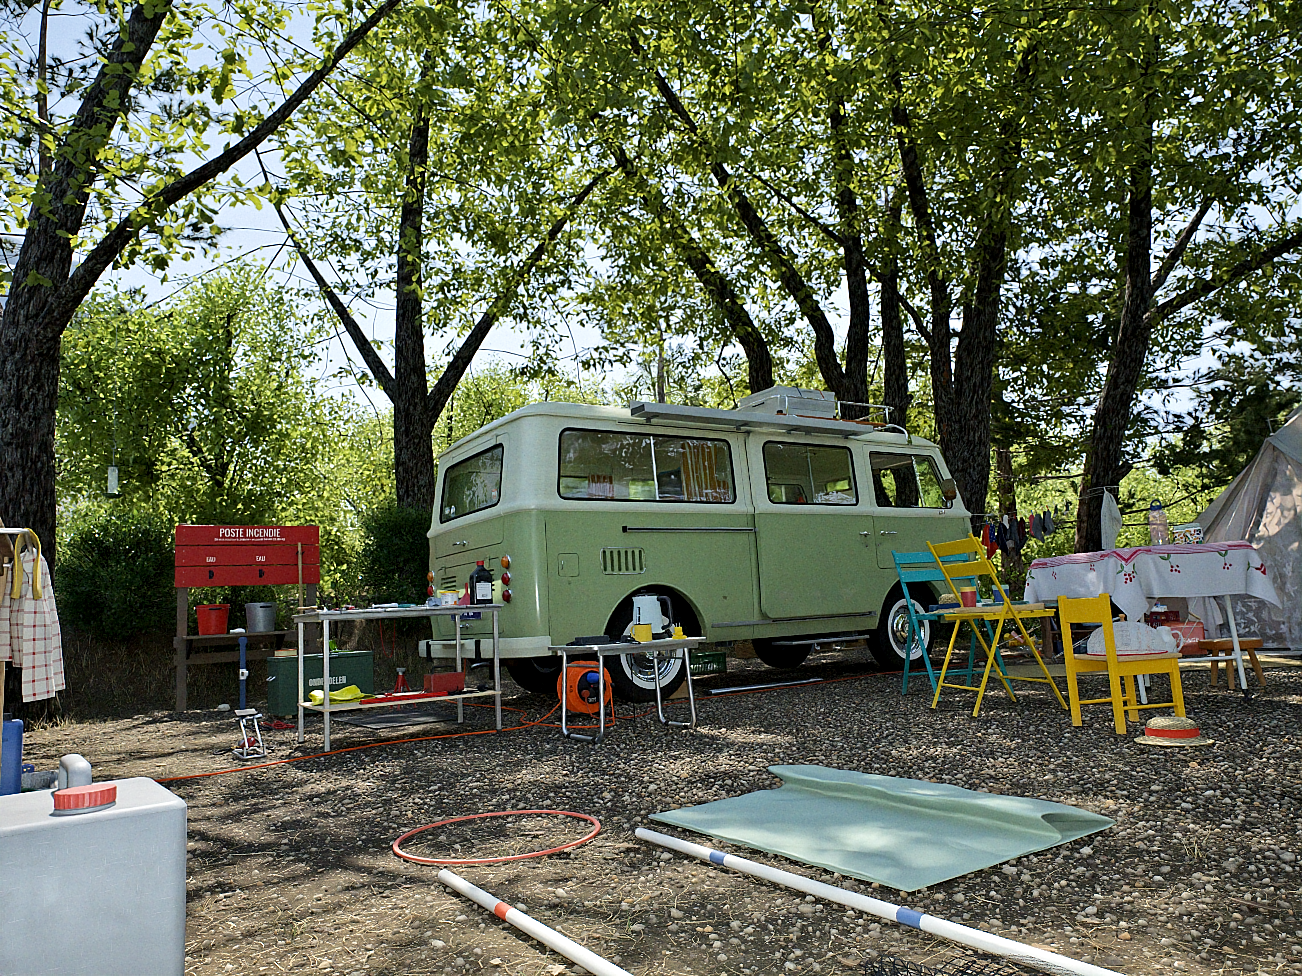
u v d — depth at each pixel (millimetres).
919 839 1986
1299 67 5147
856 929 1499
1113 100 6069
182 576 7194
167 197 6118
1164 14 8422
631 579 5522
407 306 11591
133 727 5971
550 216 9790
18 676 6139
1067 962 1248
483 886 1848
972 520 11569
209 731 5413
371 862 2119
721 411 5911
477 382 19768
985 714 4141
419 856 2155
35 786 3220
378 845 2286
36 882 1102
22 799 1300
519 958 1464
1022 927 1456
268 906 1829
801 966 1359
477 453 5875
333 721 5570
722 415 5911
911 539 6990
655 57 7529
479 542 5660
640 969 1368
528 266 12235
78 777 1260
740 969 1366
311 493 11972
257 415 10661
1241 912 1471
